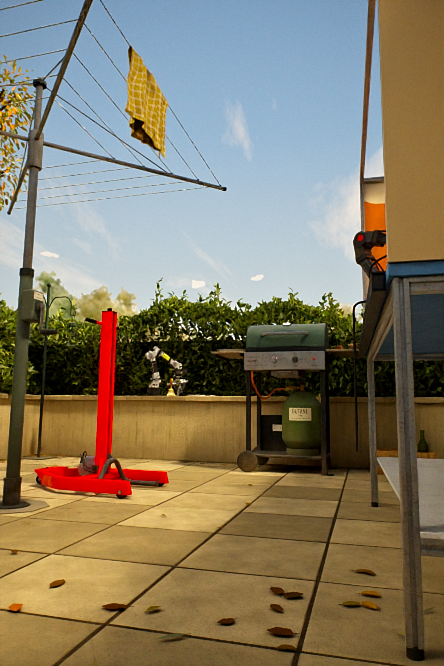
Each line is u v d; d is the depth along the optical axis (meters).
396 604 1.190
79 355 5.361
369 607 1.158
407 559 0.949
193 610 1.144
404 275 1.015
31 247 2.434
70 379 5.281
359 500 2.537
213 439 4.264
